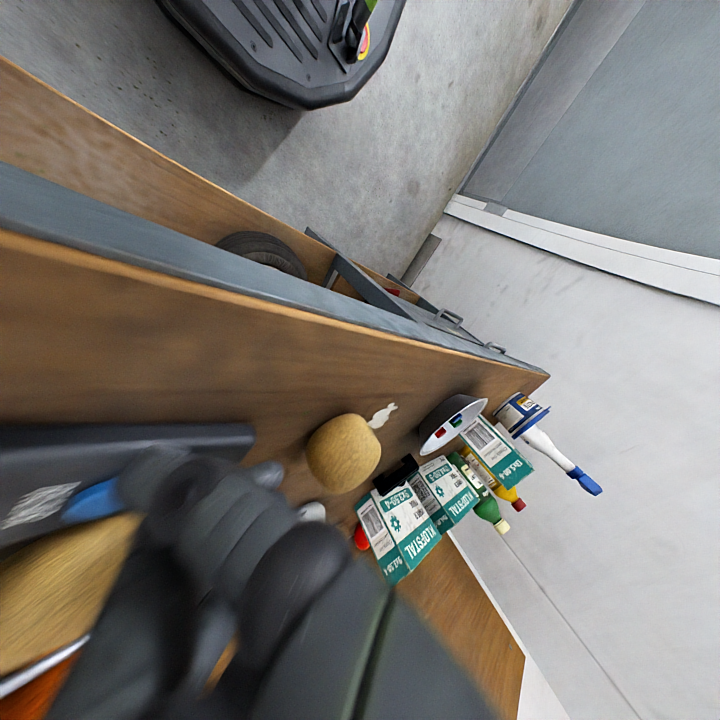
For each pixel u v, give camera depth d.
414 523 0.427
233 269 0.091
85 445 0.077
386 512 0.407
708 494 0.582
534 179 0.887
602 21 0.824
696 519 0.590
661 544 0.618
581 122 0.817
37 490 0.075
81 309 0.063
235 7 0.389
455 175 1.041
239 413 0.118
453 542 0.904
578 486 0.718
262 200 0.739
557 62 0.889
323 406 0.155
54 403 0.075
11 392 0.068
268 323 0.093
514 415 0.549
